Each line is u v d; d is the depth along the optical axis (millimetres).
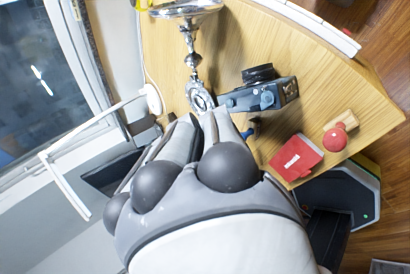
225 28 226
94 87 548
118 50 438
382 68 508
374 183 596
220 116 72
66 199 697
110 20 348
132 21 397
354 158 704
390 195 717
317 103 193
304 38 160
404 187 637
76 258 932
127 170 731
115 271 994
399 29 385
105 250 1053
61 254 899
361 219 694
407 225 682
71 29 339
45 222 647
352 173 637
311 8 577
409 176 598
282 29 171
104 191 715
